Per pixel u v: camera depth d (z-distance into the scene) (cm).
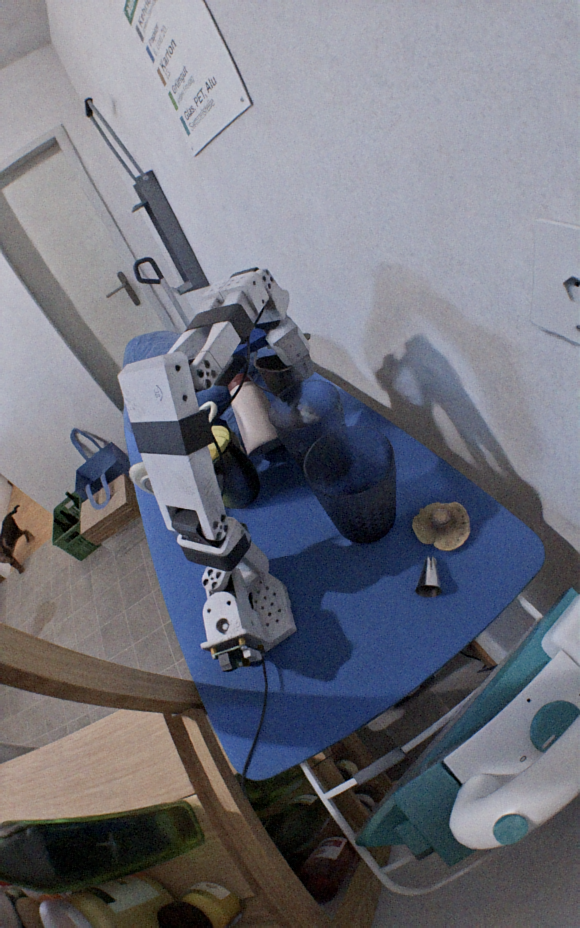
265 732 24.5
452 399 38.2
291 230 42.7
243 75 21.9
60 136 78.0
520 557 27.1
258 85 22.3
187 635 33.1
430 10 6.1
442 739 19.5
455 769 14.2
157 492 24.7
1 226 95.6
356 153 23.1
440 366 36.4
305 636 29.6
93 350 165.1
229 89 24.9
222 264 79.6
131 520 157.1
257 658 25.3
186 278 110.3
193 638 32.7
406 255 28.9
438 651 24.9
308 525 37.5
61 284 133.7
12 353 126.3
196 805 21.9
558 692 14.7
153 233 131.8
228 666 22.8
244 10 12.0
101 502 154.4
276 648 29.6
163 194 77.2
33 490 172.4
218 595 27.0
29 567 190.6
